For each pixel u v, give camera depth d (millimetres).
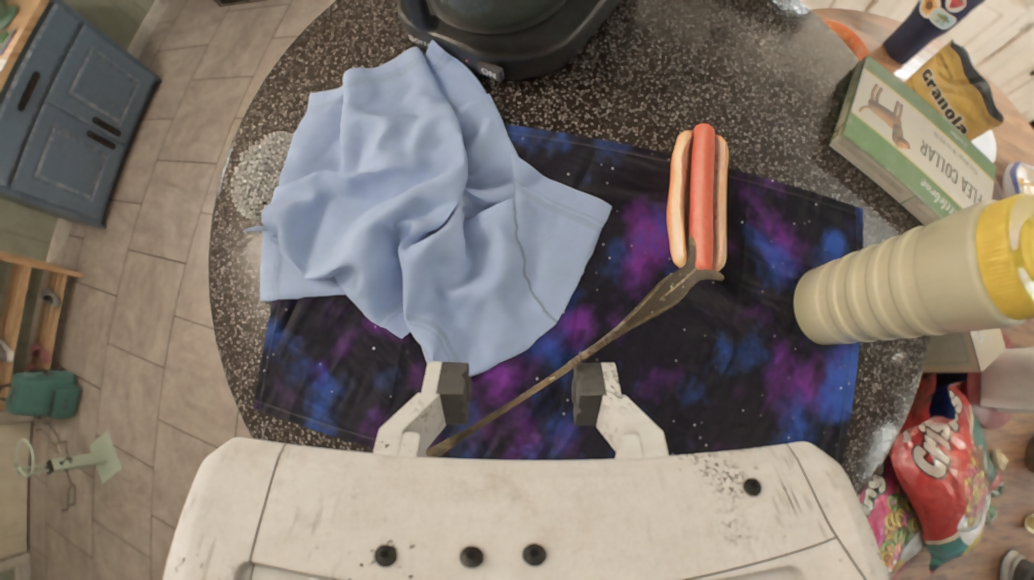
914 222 338
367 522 97
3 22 886
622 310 339
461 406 148
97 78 1286
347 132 353
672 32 378
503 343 332
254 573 84
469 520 99
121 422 1425
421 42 362
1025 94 1083
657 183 353
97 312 1512
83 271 1551
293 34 1659
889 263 210
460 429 332
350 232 315
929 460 498
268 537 90
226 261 364
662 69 372
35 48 963
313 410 339
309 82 389
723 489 104
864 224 340
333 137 369
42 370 1280
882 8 1090
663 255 344
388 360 342
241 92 1626
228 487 99
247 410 342
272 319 352
